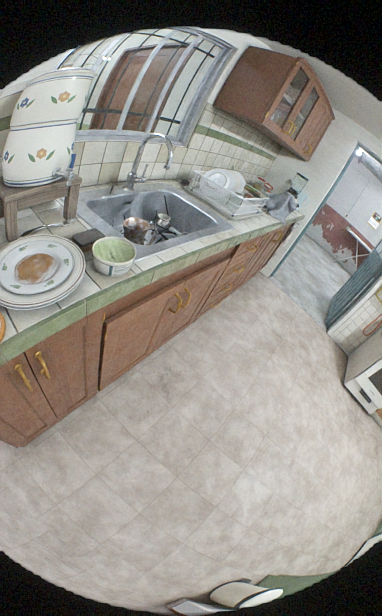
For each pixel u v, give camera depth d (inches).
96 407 46.38
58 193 21.56
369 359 70.02
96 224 26.76
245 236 40.66
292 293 106.08
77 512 30.22
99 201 32.13
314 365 79.58
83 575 17.96
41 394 25.37
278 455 52.36
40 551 18.60
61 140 15.73
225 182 41.95
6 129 13.69
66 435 40.02
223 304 81.82
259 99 28.21
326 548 31.17
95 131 26.48
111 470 38.95
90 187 33.42
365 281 80.63
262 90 26.27
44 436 37.84
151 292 32.78
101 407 46.81
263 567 28.11
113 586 17.86
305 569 25.02
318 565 25.08
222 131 44.21
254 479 46.38
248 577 25.41
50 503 29.10
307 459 53.57
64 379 28.37
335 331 93.41
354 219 154.56
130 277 23.13
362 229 153.46
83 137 25.71
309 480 49.06
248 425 55.83
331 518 40.35
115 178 36.64
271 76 22.34
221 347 69.30
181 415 52.13
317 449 56.64
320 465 53.11
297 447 55.43
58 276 18.29
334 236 175.59
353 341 88.68
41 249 19.71
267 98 27.13
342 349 94.40
